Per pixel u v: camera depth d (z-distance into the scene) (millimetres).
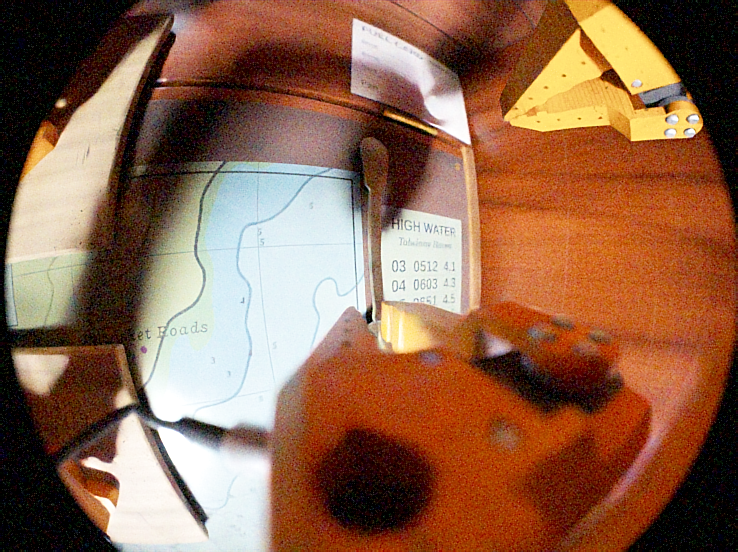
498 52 178
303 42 127
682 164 67
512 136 198
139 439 79
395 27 167
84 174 58
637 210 113
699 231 66
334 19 136
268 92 123
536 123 82
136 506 65
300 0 116
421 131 205
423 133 200
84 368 63
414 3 131
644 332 113
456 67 227
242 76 111
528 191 197
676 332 88
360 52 153
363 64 156
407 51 181
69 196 54
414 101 189
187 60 86
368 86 161
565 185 164
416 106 190
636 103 84
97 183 64
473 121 234
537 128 86
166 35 66
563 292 179
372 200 165
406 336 92
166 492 82
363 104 163
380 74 166
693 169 60
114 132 64
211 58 95
